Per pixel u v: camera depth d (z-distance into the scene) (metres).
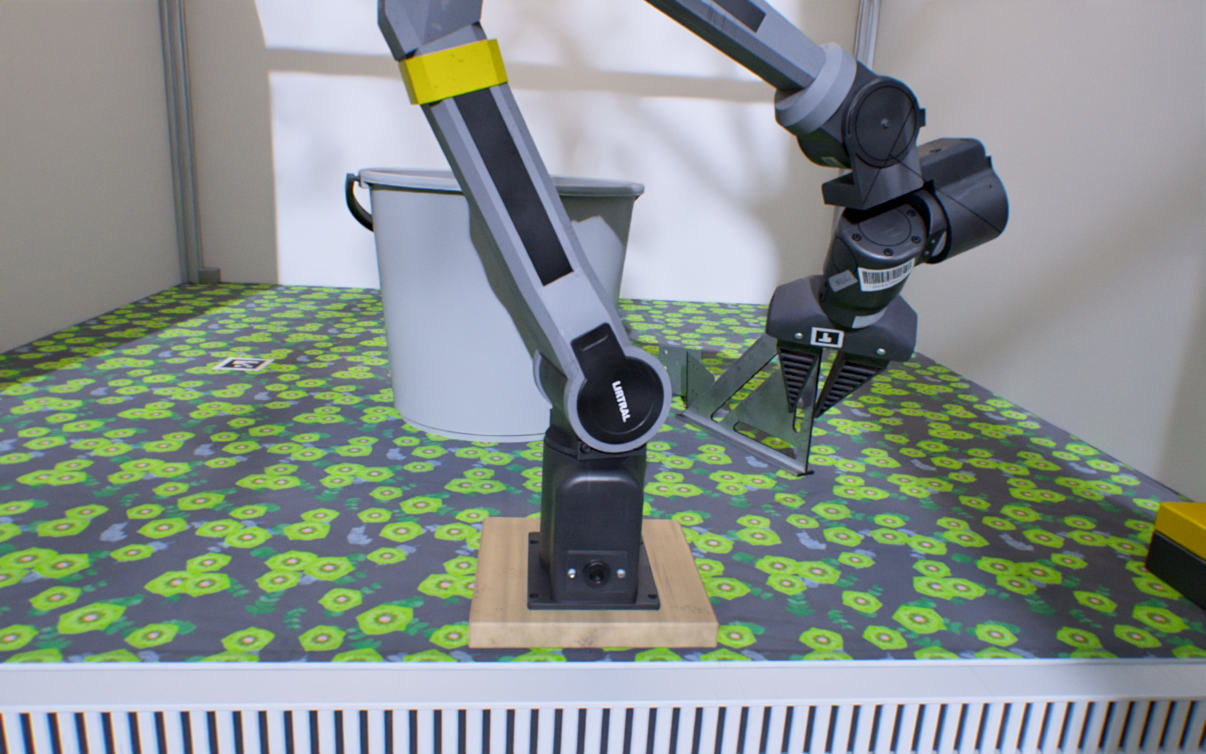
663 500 0.692
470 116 0.421
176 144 1.445
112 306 1.262
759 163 1.573
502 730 0.440
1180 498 0.762
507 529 0.586
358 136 1.497
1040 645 0.510
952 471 0.797
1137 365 0.831
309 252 1.543
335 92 1.473
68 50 1.124
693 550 0.608
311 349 1.105
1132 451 0.834
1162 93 0.809
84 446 0.732
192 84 1.449
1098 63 0.903
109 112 1.236
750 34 0.462
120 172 1.274
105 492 0.644
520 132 0.432
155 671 0.442
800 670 0.477
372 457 0.747
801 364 0.678
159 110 1.399
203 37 1.431
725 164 1.568
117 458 0.711
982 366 1.118
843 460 0.810
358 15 1.443
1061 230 0.958
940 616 0.537
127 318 1.217
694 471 0.760
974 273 1.146
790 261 1.629
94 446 0.734
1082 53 0.930
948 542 0.644
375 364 1.051
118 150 1.266
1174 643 0.521
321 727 0.430
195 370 0.979
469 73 0.415
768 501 0.703
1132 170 0.846
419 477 0.710
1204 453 0.745
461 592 0.533
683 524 0.650
